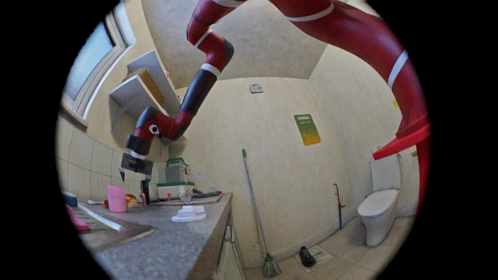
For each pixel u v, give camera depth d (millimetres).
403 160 320
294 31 849
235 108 1364
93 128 222
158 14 369
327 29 113
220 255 228
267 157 1193
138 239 66
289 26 789
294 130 1320
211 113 1324
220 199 539
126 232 67
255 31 872
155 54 464
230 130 1266
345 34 92
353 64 727
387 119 512
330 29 108
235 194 1056
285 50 1143
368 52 71
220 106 1363
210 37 313
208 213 242
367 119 798
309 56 1212
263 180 1115
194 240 95
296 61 1322
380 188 536
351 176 1127
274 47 1099
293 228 954
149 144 345
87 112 166
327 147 1280
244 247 872
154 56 474
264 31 875
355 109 950
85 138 165
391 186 393
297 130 1323
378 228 278
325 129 1368
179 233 112
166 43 739
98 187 211
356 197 991
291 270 574
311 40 939
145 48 555
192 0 379
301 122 1365
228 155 1176
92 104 193
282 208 1028
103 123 297
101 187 232
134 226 97
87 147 178
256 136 1262
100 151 269
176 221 171
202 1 116
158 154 911
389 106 447
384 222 251
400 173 322
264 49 1126
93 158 214
